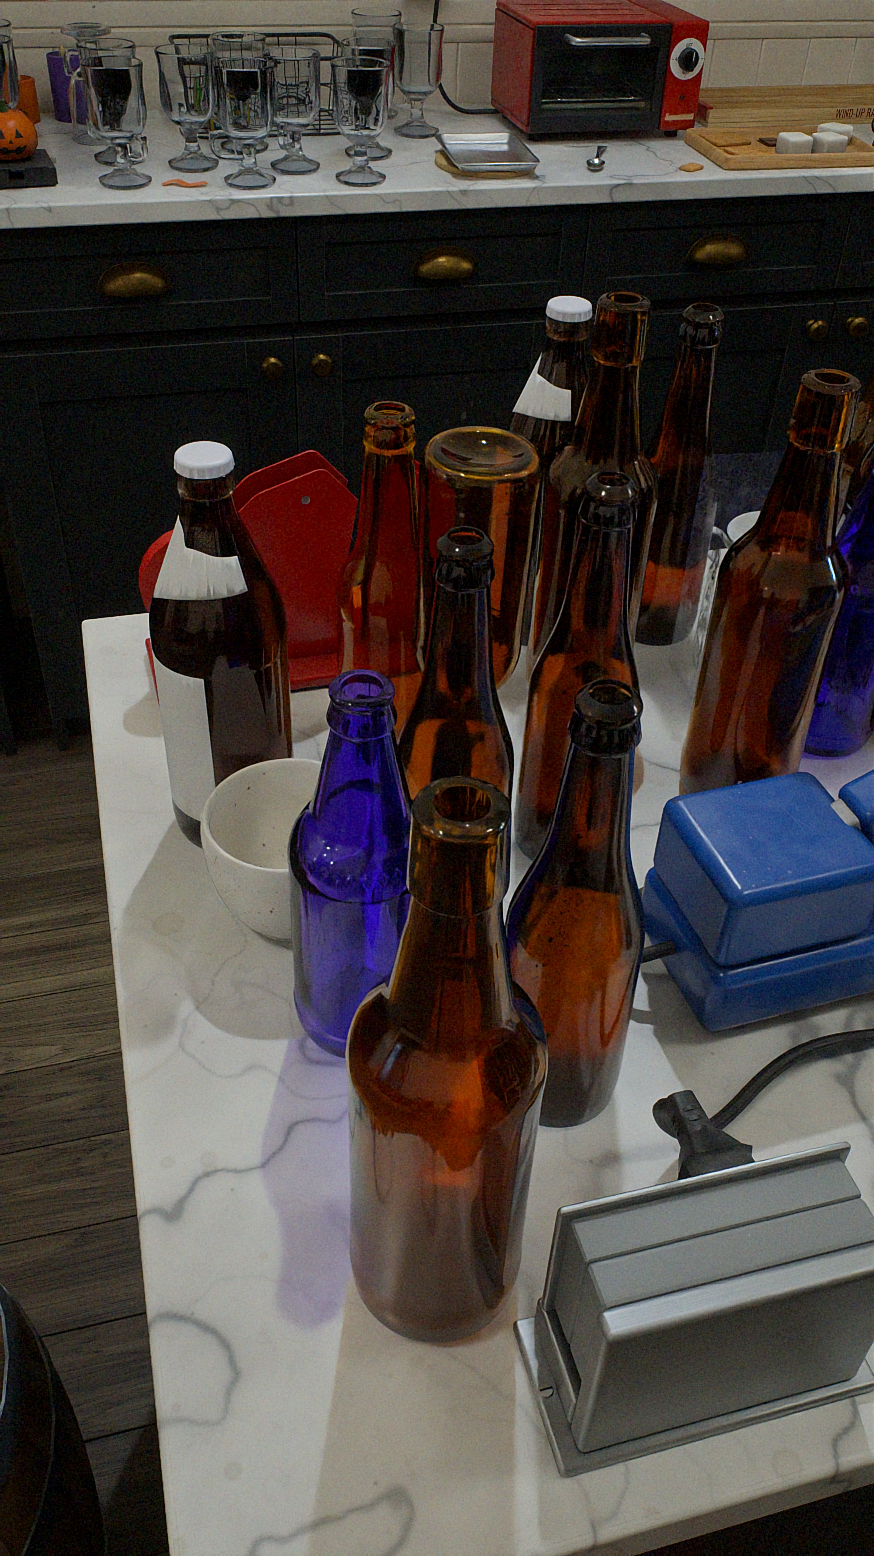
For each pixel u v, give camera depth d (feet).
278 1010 2.058
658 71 6.291
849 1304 1.446
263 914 2.049
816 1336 1.481
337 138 6.334
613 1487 1.517
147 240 5.593
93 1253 4.926
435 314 6.247
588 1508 1.499
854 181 6.222
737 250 6.285
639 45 6.190
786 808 1.988
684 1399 1.497
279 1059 1.983
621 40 6.041
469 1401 1.589
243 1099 1.923
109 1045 5.694
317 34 6.567
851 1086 1.982
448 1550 1.459
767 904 1.856
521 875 2.320
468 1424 1.568
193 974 2.110
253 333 6.044
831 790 2.539
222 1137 1.871
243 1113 1.904
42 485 6.177
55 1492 3.039
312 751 2.576
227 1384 1.595
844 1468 1.549
